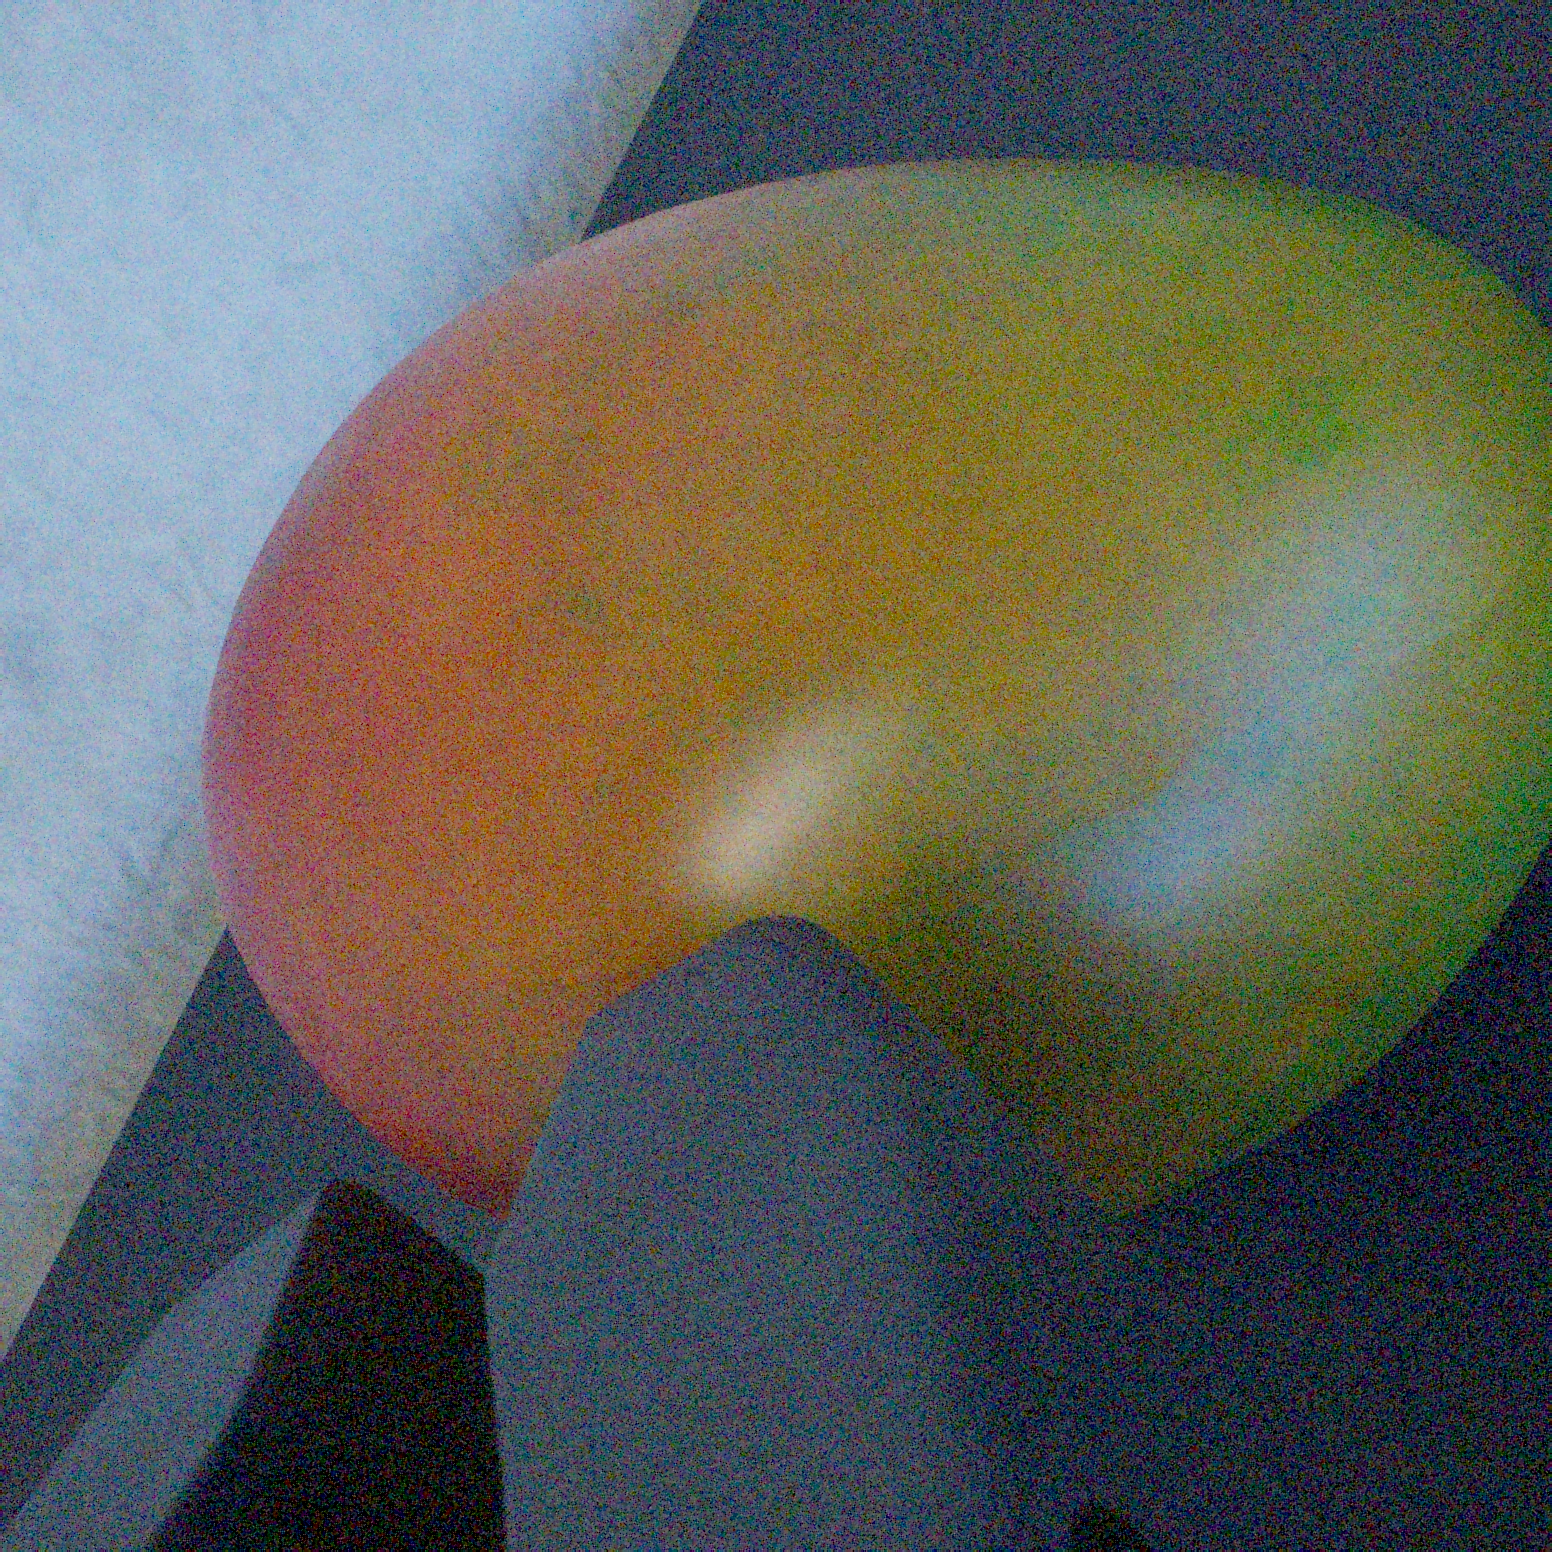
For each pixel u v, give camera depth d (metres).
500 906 0.143
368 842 0.151
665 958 0.137
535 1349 0.072
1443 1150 0.184
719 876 0.133
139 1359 0.107
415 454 0.156
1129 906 0.129
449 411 0.156
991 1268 0.062
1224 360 0.131
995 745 0.127
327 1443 0.092
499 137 0.361
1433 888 0.134
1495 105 0.217
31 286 0.309
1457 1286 0.179
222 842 0.177
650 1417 0.062
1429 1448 0.176
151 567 0.343
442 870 0.146
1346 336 0.134
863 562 0.131
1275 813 0.128
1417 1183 0.184
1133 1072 0.135
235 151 0.325
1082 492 0.128
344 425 0.175
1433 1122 0.185
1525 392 0.136
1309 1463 0.088
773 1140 0.074
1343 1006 0.137
